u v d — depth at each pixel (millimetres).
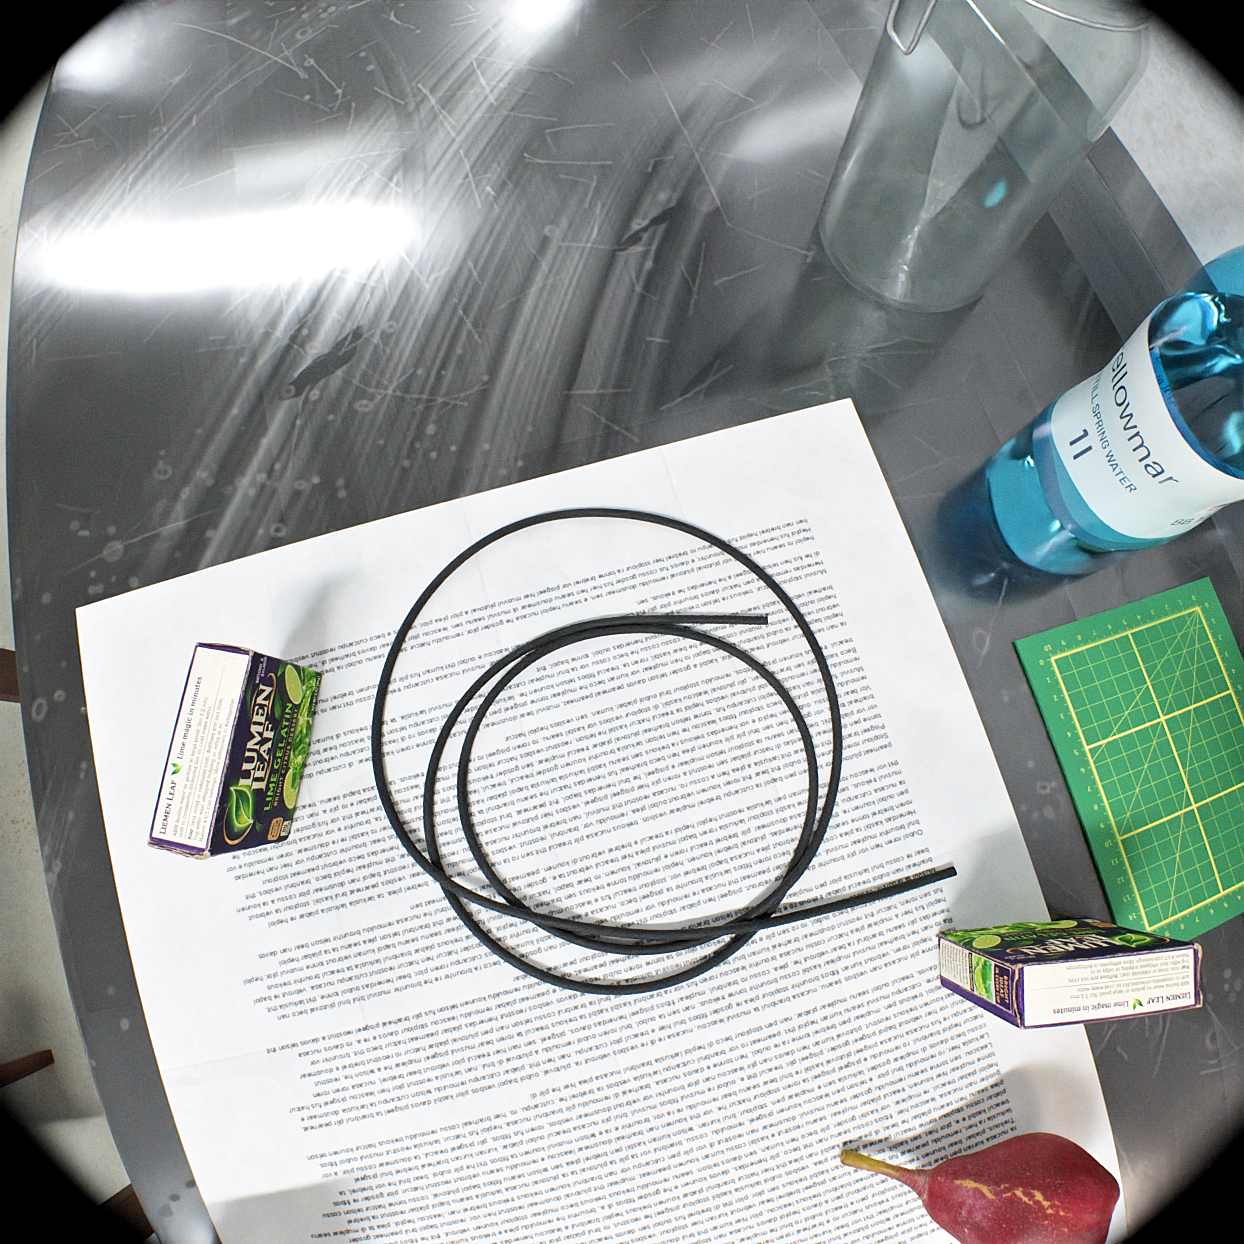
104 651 347
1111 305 400
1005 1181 259
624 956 320
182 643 349
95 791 332
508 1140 300
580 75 439
